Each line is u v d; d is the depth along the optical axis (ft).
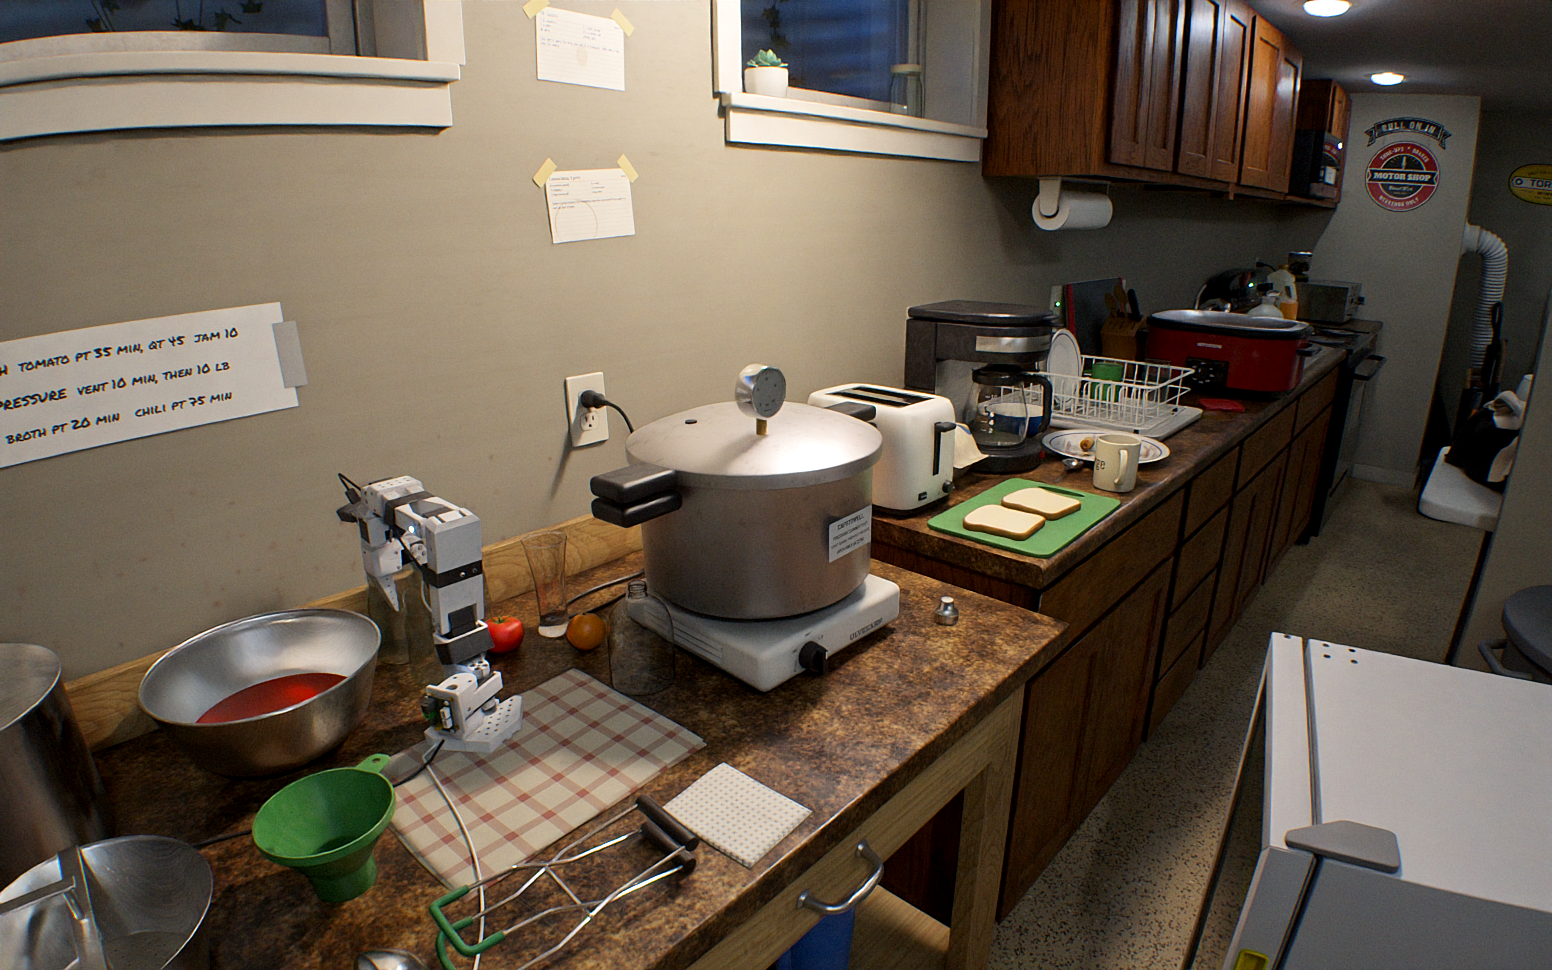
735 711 3.128
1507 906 2.080
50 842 2.069
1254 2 7.970
